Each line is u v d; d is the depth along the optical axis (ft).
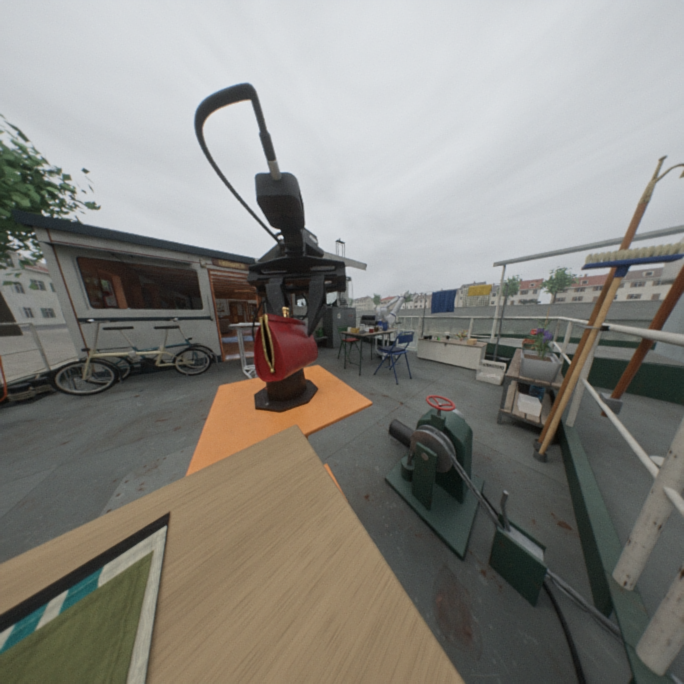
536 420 3.992
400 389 6.723
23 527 2.420
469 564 2.024
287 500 0.539
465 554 2.108
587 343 2.817
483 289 8.609
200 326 10.013
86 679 0.270
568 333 5.304
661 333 1.600
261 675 0.277
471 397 6.033
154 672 0.280
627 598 1.414
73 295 7.111
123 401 5.978
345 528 0.467
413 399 5.930
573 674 1.404
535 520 2.447
